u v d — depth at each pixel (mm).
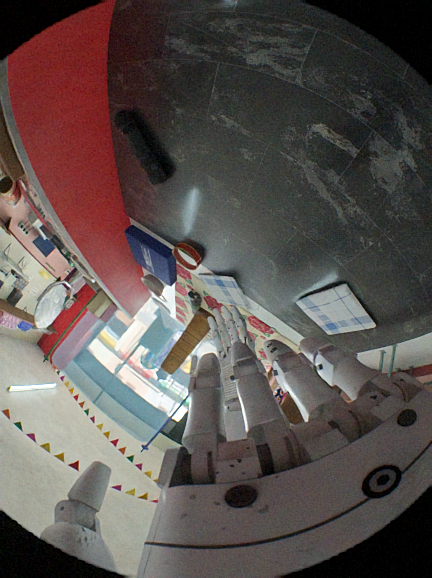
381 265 143
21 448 637
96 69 100
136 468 1736
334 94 61
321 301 238
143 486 1375
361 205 120
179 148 190
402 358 966
